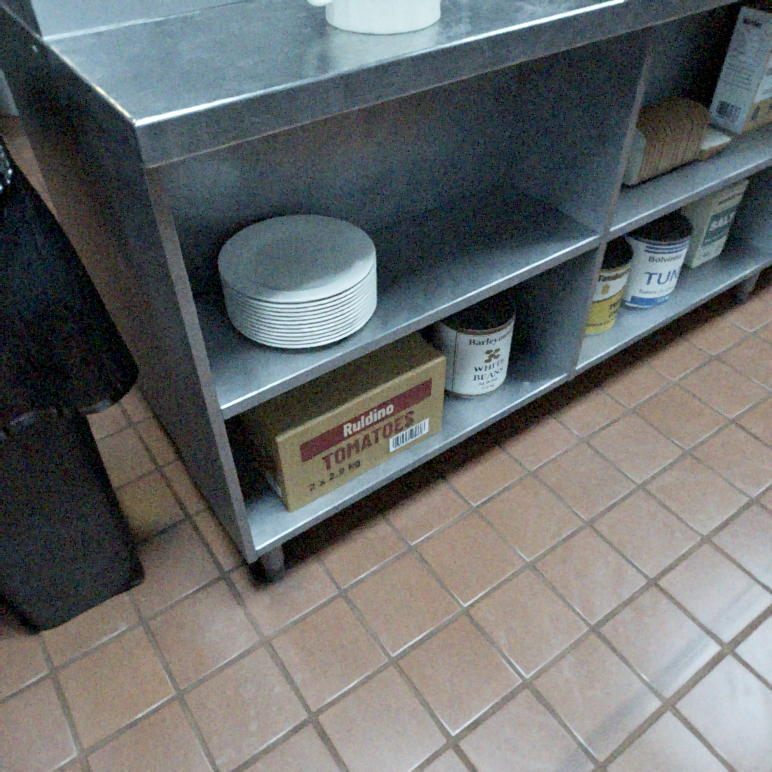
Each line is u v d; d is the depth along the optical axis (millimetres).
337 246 1038
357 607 1255
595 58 1084
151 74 696
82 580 1194
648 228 1540
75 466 1031
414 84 760
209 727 1104
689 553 1332
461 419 1355
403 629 1223
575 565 1313
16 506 1009
